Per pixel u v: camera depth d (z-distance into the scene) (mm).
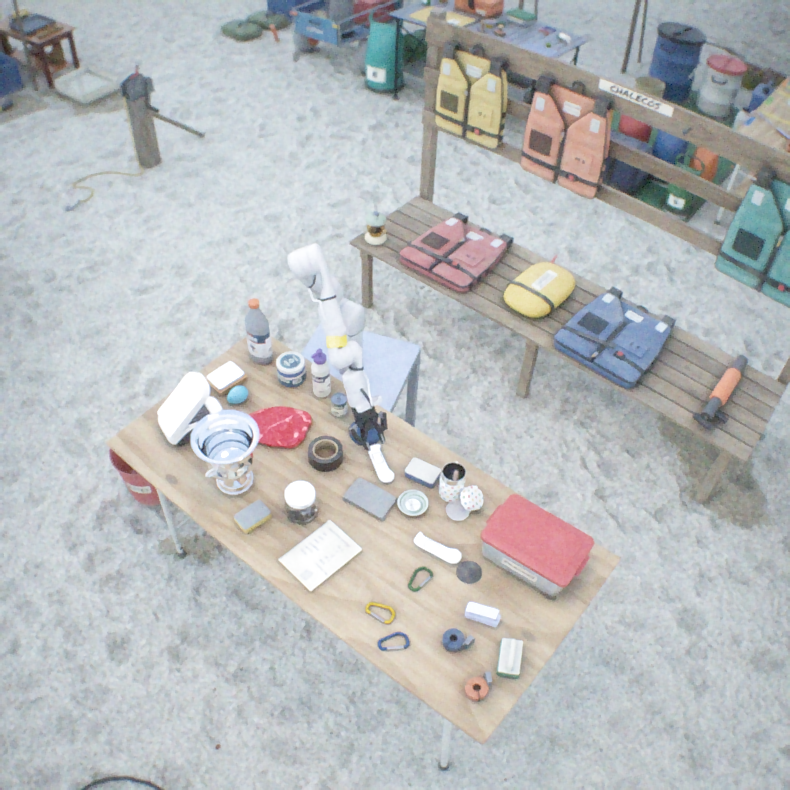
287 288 4264
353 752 2632
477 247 3769
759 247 2940
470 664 2105
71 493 3322
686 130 2884
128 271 4341
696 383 3310
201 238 4553
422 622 2189
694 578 3131
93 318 4074
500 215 4785
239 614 2981
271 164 5114
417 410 3708
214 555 3153
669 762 2607
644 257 4566
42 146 5306
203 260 4414
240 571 3109
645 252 4600
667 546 3236
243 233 4591
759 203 2823
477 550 2353
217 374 2755
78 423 3589
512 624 2190
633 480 3467
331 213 4744
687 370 3361
